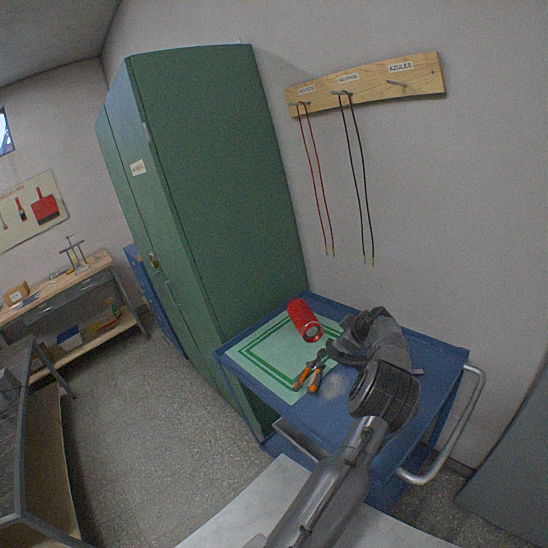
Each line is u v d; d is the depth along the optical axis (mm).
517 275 511
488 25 306
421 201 671
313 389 718
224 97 834
